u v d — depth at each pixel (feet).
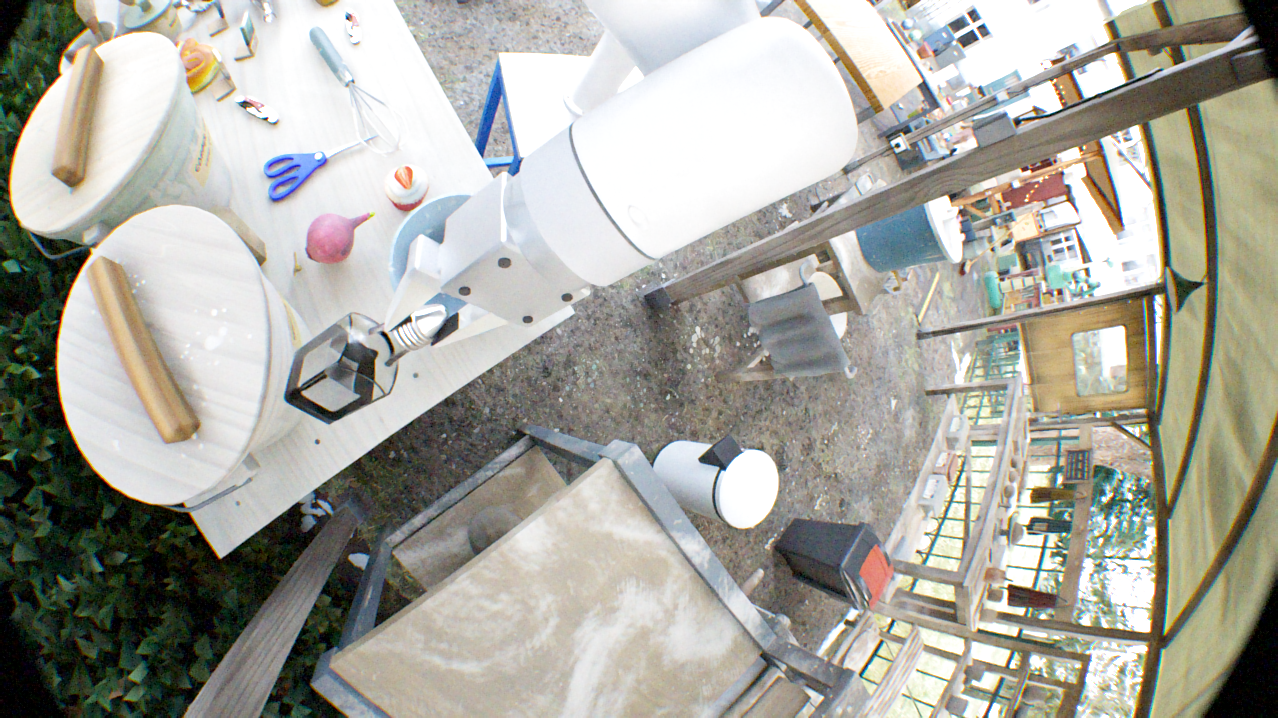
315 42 1.436
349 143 1.598
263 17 1.304
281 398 0.942
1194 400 2.249
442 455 3.768
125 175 0.517
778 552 5.692
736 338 5.855
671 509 1.888
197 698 0.433
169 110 0.601
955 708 2.836
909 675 4.298
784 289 4.521
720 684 1.906
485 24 4.682
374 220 1.639
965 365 11.185
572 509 1.718
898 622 7.320
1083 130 1.046
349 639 1.343
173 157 0.719
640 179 0.449
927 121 9.408
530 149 2.502
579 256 0.521
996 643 3.118
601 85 2.438
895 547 6.149
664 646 1.791
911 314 9.117
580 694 1.523
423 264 0.587
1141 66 1.997
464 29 4.512
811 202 7.470
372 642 1.157
